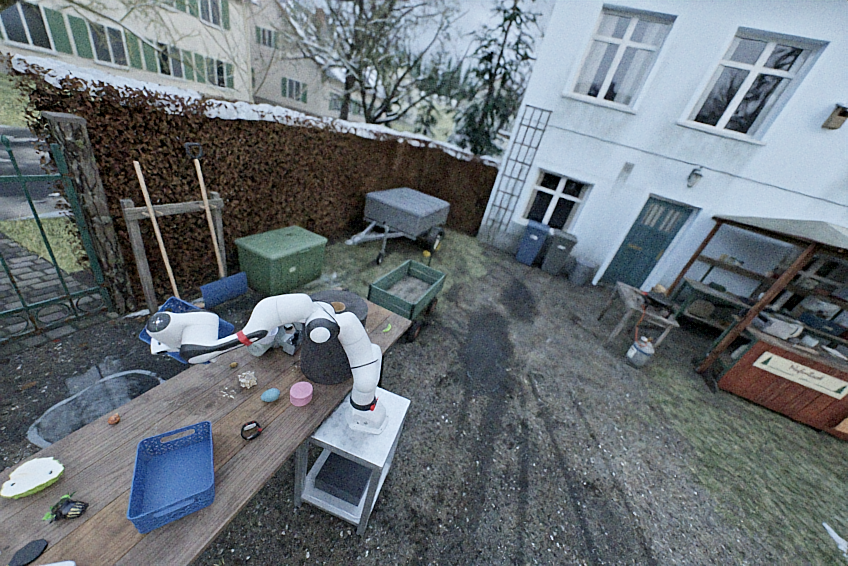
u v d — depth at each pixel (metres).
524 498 2.032
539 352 3.601
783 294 5.381
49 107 1.990
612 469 2.419
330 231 5.140
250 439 1.198
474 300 4.322
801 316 4.882
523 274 5.766
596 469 2.380
